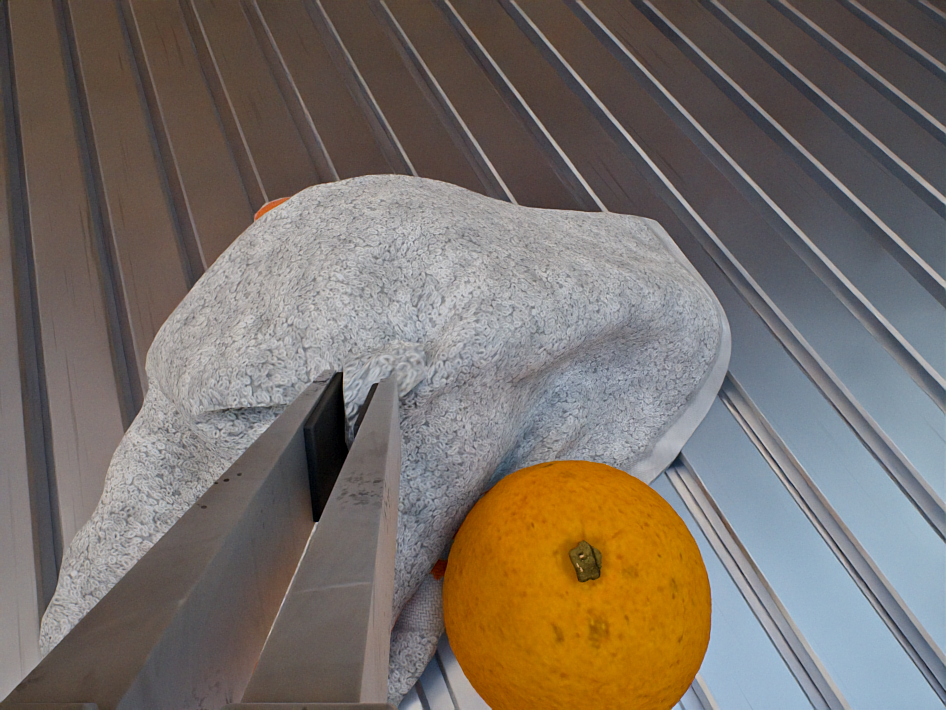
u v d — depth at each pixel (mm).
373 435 124
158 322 286
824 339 270
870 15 389
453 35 391
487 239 197
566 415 222
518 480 173
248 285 185
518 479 174
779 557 225
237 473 109
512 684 149
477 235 196
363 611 77
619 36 384
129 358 291
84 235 315
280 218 201
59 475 250
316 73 376
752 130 338
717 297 283
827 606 216
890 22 383
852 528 229
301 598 79
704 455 245
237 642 95
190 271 311
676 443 244
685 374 242
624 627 144
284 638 73
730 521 232
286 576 119
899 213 305
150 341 281
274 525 112
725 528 233
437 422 178
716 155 336
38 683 67
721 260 302
